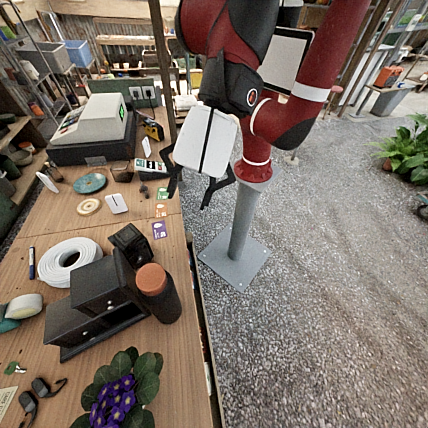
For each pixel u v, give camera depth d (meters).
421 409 1.146
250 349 1.281
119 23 4.514
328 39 0.475
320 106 0.573
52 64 2.993
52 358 0.510
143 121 1.196
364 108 3.964
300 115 0.585
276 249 1.784
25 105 3.031
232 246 1.545
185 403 0.457
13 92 2.879
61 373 0.491
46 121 3.223
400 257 1.755
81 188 0.922
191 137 0.328
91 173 0.976
